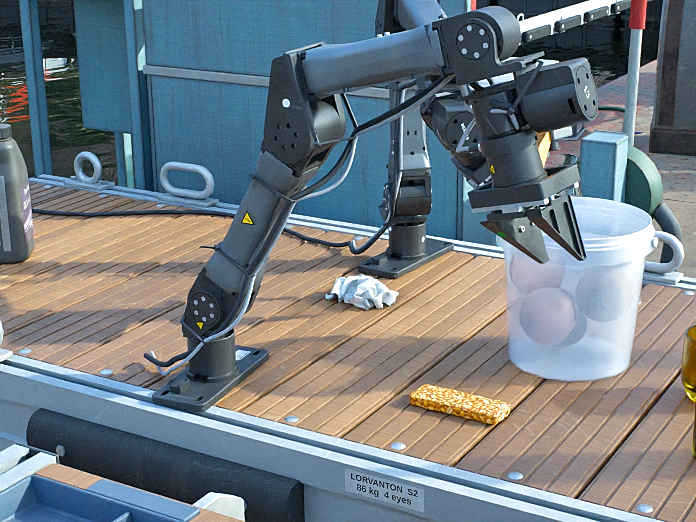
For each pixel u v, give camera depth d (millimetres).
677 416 1510
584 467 1391
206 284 1550
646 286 1951
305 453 1430
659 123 5216
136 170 2759
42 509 1022
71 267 2064
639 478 1366
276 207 1478
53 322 1831
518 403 1565
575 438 1458
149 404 1557
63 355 1711
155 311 1867
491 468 1392
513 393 1578
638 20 2364
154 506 973
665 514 1293
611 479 1364
